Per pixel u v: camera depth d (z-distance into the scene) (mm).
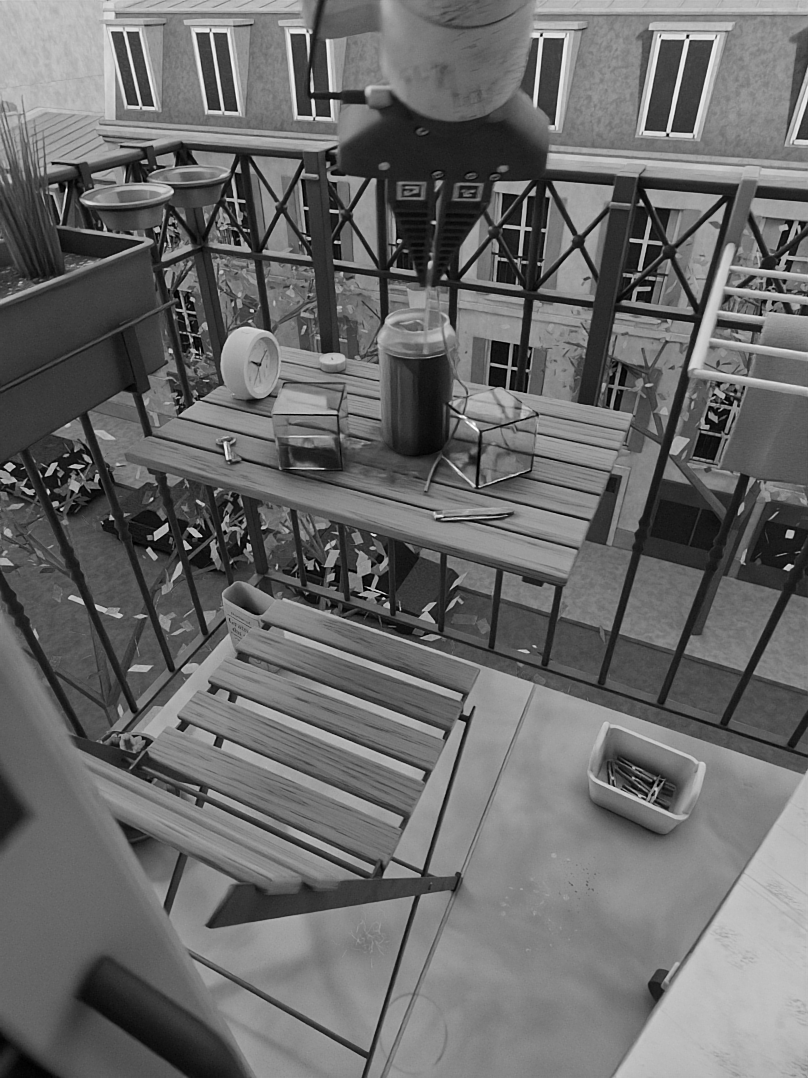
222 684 914
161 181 918
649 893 1125
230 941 1075
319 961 1052
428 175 421
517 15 303
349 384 976
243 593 1486
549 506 744
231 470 806
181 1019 126
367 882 586
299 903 438
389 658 946
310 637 982
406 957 1055
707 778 1286
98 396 780
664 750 1238
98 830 119
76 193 899
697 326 873
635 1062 464
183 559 1308
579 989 1019
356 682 914
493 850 1184
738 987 498
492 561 683
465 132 376
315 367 1023
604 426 879
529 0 303
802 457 672
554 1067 946
